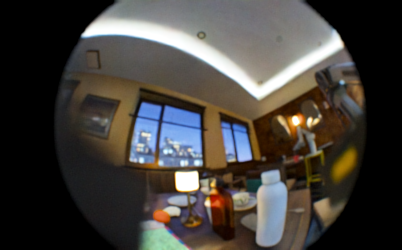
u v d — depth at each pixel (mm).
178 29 767
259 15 508
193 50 1150
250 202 344
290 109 2135
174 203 394
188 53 1019
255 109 2572
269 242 55
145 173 879
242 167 1988
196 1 379
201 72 1363
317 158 1200
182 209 342
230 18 651
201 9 513
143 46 722
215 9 521
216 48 1148
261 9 394
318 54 622
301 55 912
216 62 1409
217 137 1898
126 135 901
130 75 1071
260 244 64
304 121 1723
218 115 2204
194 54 1106
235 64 1451
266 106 2435
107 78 810
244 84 1942
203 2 404
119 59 709
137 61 898
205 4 438
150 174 913
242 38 955
